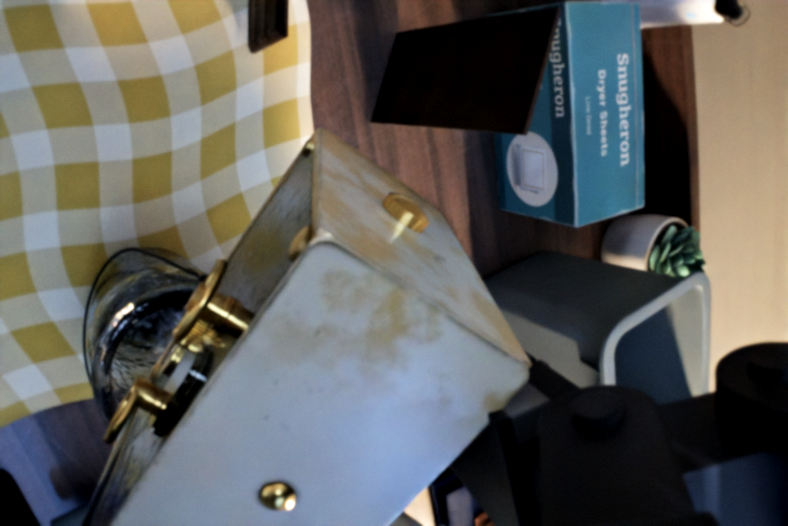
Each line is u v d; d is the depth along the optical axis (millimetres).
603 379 400
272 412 62
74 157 360
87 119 359
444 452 67
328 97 437
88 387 395
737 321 680
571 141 439
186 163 397
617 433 54
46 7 332
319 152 87
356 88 446
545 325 458
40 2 329
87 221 373
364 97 451
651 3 483
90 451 406
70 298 378
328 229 58
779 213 589
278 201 97
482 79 350
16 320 363
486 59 351
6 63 328
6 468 378
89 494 412
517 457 65
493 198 532
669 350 491
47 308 372
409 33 434
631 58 449
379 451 66
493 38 348
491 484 73
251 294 70
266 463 65
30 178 350
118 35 356
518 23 331
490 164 523
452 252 89
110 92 362
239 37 395
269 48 406
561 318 444
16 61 330
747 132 593
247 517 68
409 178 486
